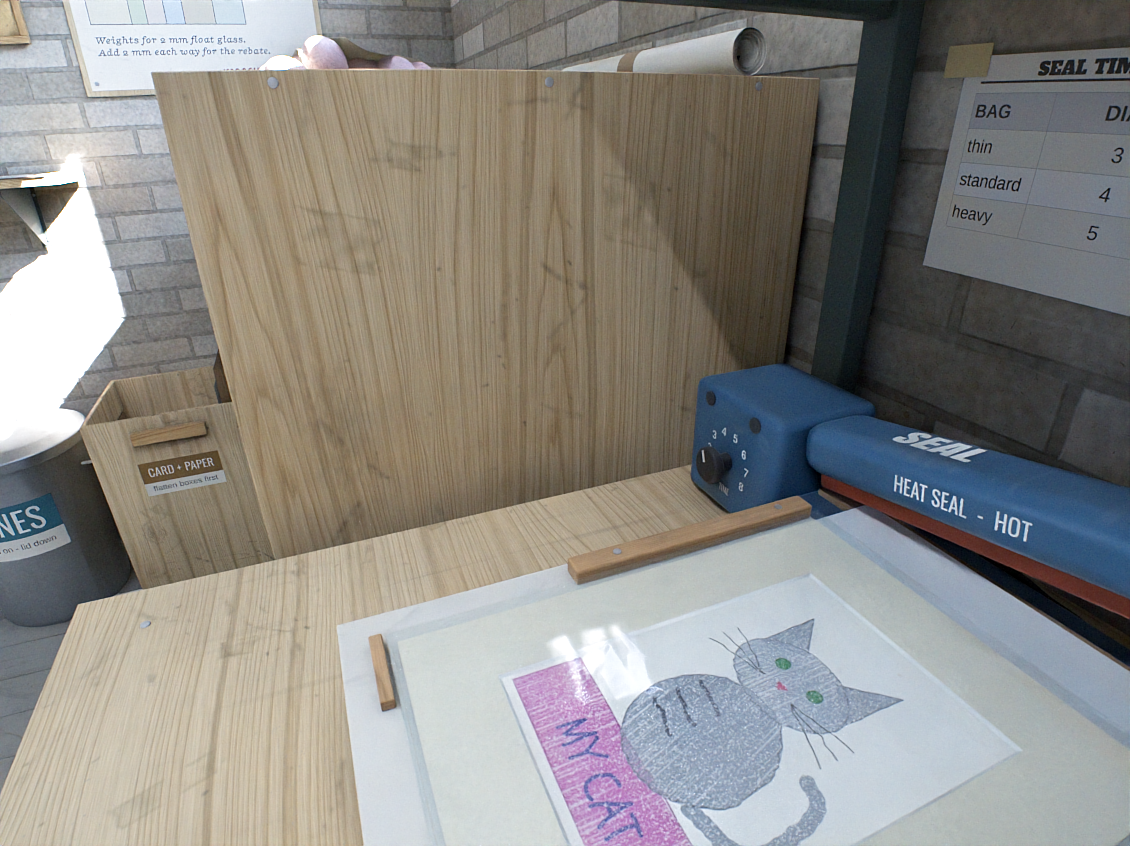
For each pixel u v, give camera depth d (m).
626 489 0.648
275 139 0.463
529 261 0.578
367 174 0.497
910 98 0.543
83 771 0.360
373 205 0.508
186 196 0.455
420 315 0.559
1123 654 0.356
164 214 1.761
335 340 0.539
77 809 0.339
